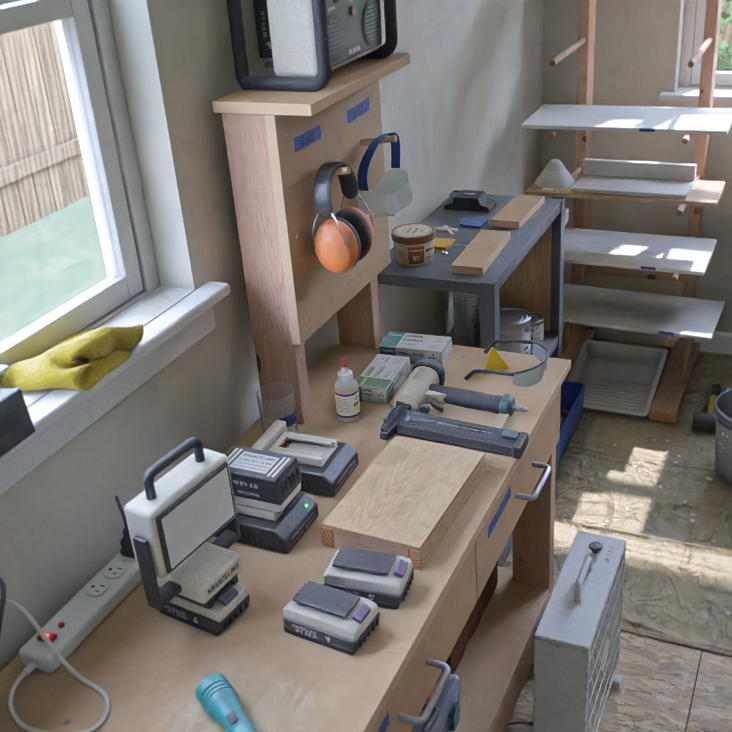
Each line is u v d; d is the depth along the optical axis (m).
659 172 3.170
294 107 1.575
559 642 1.912
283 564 1.522
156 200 1.650
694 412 3.239
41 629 1.293
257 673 1.321
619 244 3.326
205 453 1.388
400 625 1.383
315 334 2.154
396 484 1.615
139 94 1.567
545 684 1.978
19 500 1.380
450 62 2.679
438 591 1.440
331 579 1.428
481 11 2.851
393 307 2.542
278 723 1.241
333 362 2.119
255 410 1.956
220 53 1.680
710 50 3.100
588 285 3.829
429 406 1.863
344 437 1.842
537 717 2.030
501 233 2.398
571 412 3.161
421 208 2.628
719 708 2.217
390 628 1.379
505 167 3.271
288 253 1.710
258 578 1.496
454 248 2.384
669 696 2.258
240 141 1.658
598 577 2.067
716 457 2.991
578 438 3.255
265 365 1.862
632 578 2.621
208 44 1.645
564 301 3.476
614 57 3.402
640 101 3.433
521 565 2.270
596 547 2.126
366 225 1.766
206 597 1.356
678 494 2.937
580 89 3.323
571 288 3.573
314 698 1.274
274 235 1.717
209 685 1.247
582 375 3.625
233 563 1.396
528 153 3.501
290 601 1.385
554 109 3.248
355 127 1.877
